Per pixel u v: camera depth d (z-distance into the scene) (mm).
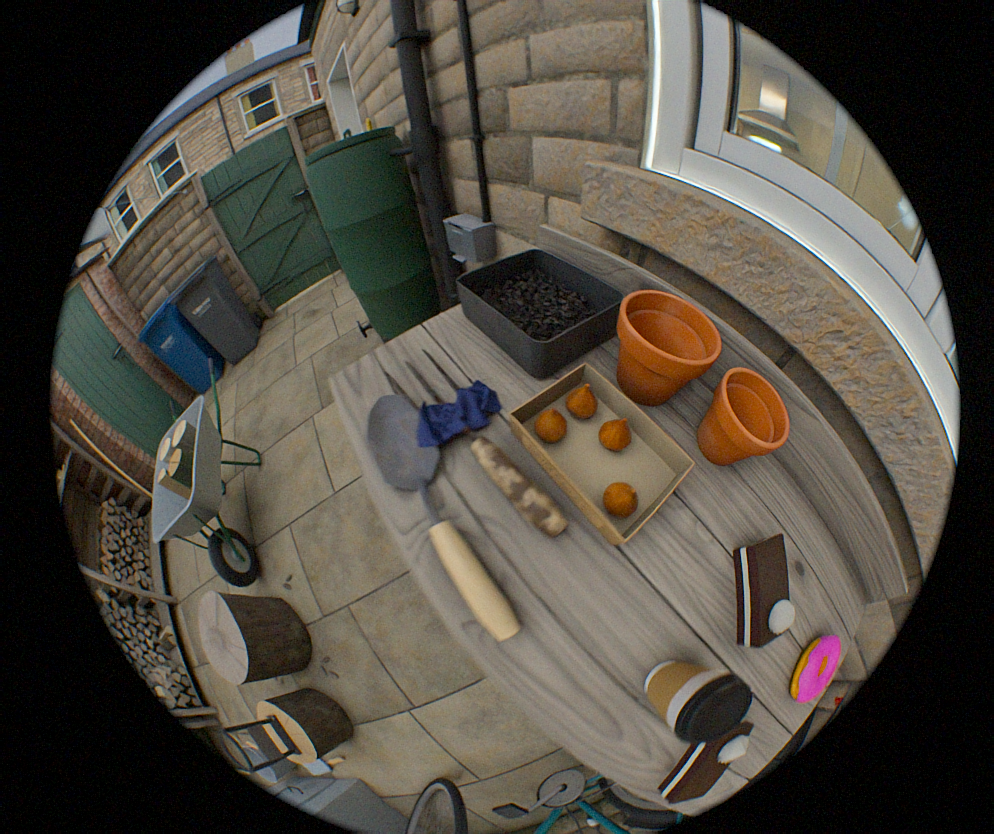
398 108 541
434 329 423
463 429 292
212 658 293
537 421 289
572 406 298
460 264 975
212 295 1257
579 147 313
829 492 176
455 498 276
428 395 351
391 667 695
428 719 557
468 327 419
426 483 283
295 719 306
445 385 358
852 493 138
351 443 319
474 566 211
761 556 166
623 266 340
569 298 405
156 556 644
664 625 182
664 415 311
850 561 128
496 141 425
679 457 251
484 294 423
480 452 270
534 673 172
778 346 252
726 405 211
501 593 220
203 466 689
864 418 121
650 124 208
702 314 258
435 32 191
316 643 714
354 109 1047
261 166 1052
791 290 165
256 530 999
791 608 112
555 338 296
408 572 936
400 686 645
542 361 319
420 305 1102
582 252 387
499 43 189
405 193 732
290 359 1708
